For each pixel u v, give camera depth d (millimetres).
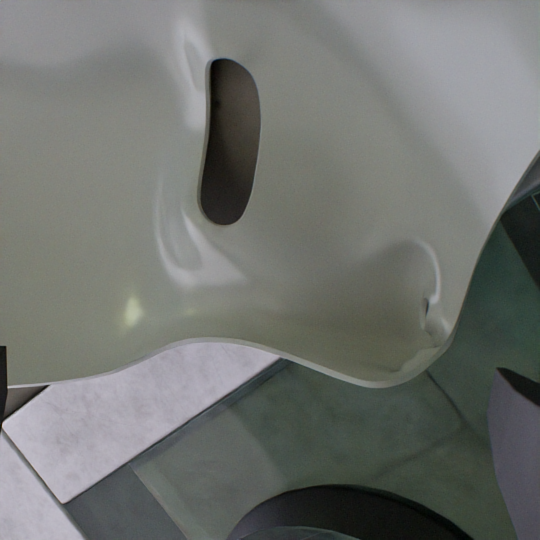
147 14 340
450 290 324
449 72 306
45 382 364
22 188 375
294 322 343
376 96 322
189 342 346
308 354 334
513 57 290
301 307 342
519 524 239
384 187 326
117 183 366
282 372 1539
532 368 1376
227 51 332
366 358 341
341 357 337
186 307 351
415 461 1490
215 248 339
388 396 1478
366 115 325
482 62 298
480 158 310
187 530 1702
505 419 244
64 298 371
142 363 392
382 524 355
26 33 354
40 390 421
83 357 364
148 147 360
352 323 343
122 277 365
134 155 362
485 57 296
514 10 283
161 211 358
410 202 324
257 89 334
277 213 333
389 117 322
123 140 363
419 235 324
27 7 348
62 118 367
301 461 1571
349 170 329
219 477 1643
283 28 326
